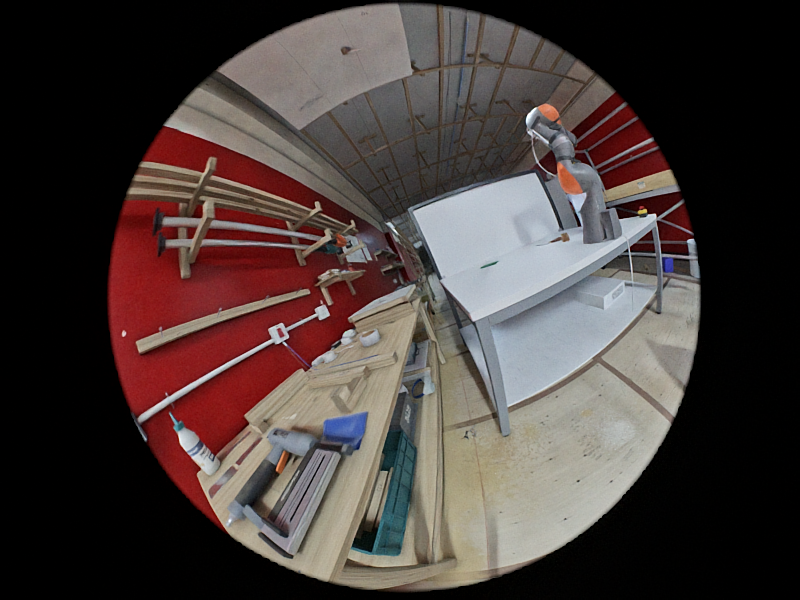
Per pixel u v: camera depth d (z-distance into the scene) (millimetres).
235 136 475
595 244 482
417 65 638
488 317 539
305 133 916
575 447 326
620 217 1079
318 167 1535
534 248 1149
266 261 764
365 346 812
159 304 175
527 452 478
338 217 1968
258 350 554
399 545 138
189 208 271
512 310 523
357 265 2033
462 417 934
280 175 1004
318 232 1410
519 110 1318
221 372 360
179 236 255
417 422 744
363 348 802
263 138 737
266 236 796
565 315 999
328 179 1858
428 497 325
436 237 1721
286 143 951
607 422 288
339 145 1591
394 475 355
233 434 278
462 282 1111
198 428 169
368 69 486
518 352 979
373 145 1849
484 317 541
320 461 175
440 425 688
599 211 416
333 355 819
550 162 2010
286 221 1002
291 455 217
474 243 1678
